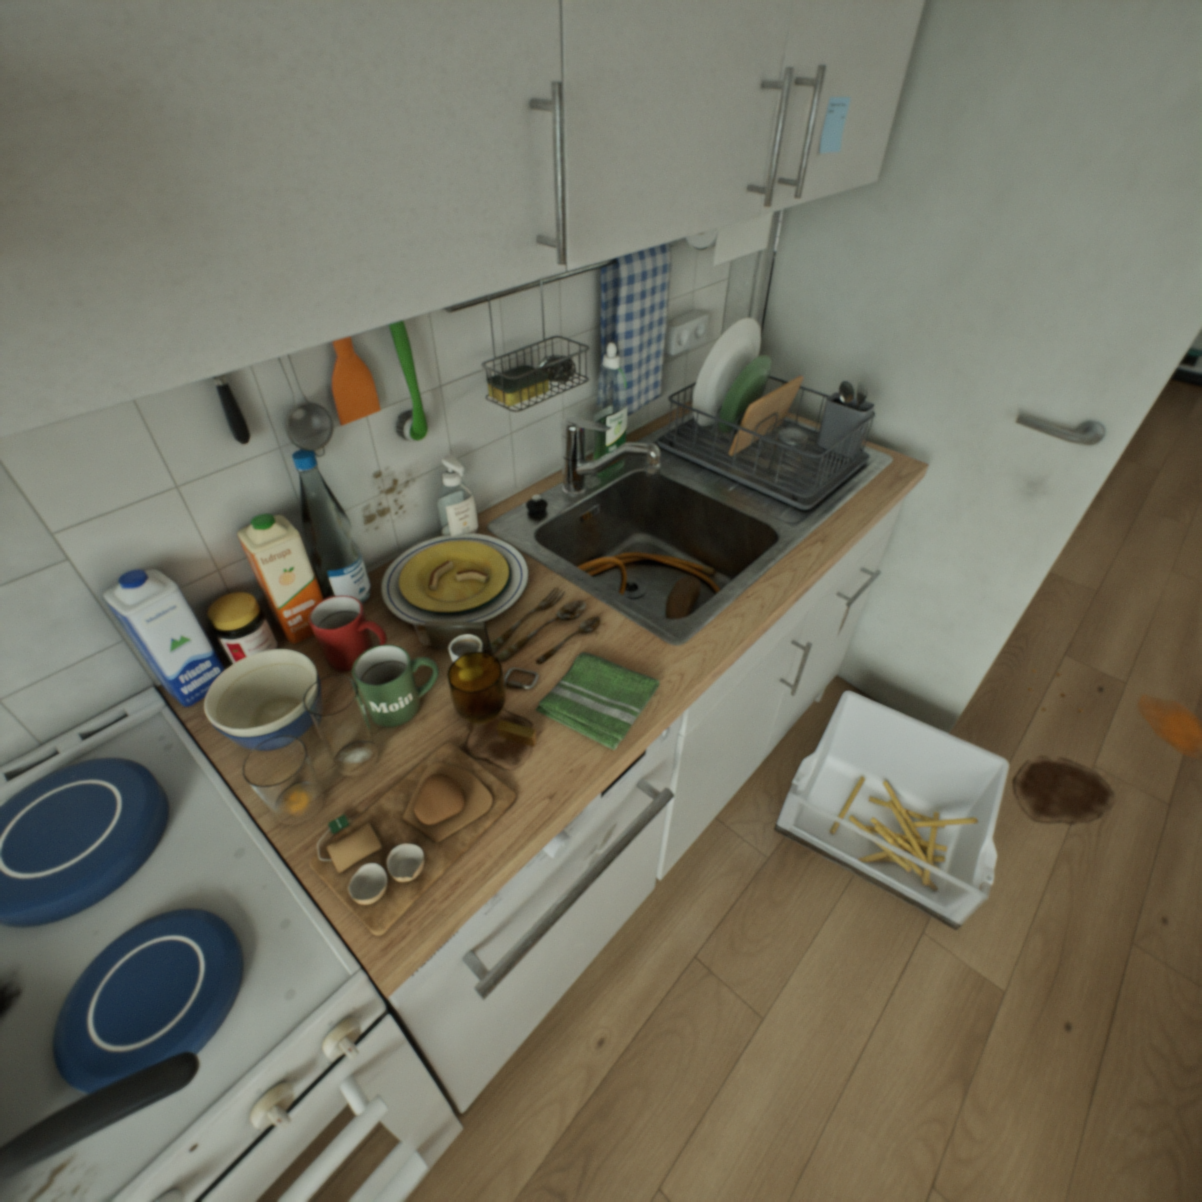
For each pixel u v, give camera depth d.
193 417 0.866
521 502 1.386
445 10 0.570
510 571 1.179
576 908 1.185
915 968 1.548
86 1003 0.672
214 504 0.940
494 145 0.662
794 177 1.087
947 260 1.415
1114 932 1.618
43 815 0.806
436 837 0.808
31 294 0.457
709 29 0.803
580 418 1.323
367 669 0.942
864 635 2.058
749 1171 1.274
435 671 0.950
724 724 1.326
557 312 1.265
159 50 0.449
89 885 0.748
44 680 0.880
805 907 1.651
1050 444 1.426
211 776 0.887
